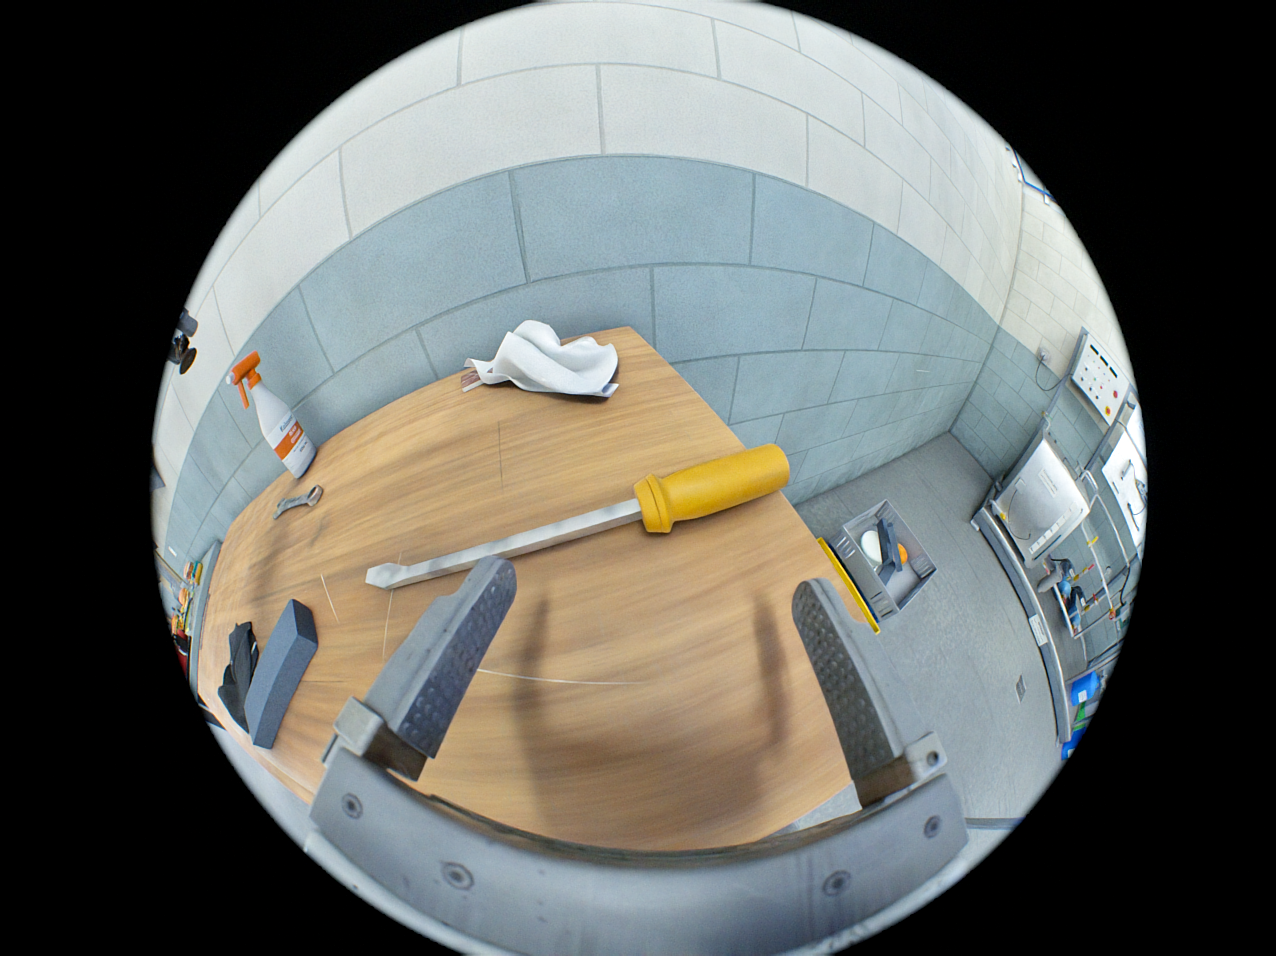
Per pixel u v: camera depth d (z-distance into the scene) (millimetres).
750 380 632
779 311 507
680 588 152
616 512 161
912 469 1395
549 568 162
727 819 68
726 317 491
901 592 806
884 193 263
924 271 451
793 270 434
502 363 285
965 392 1289
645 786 84
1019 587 641
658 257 371
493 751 90
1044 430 539
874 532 945
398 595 144
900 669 701
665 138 203
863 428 997
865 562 816
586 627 139
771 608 140
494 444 242
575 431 245
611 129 178
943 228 303
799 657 120
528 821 65
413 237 203
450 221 215
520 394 299
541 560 165
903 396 939
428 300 288
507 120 118
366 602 137
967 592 811
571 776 86
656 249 359
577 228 299
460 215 215
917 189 219
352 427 322
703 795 79
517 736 98
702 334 507
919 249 387
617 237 328
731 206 317
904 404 995
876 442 1150
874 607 784
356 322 240
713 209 318
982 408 1247
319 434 311
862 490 1308
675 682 119
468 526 183
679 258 380
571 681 120
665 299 433
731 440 229
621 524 165
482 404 294
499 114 104
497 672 120
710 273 413
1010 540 808
